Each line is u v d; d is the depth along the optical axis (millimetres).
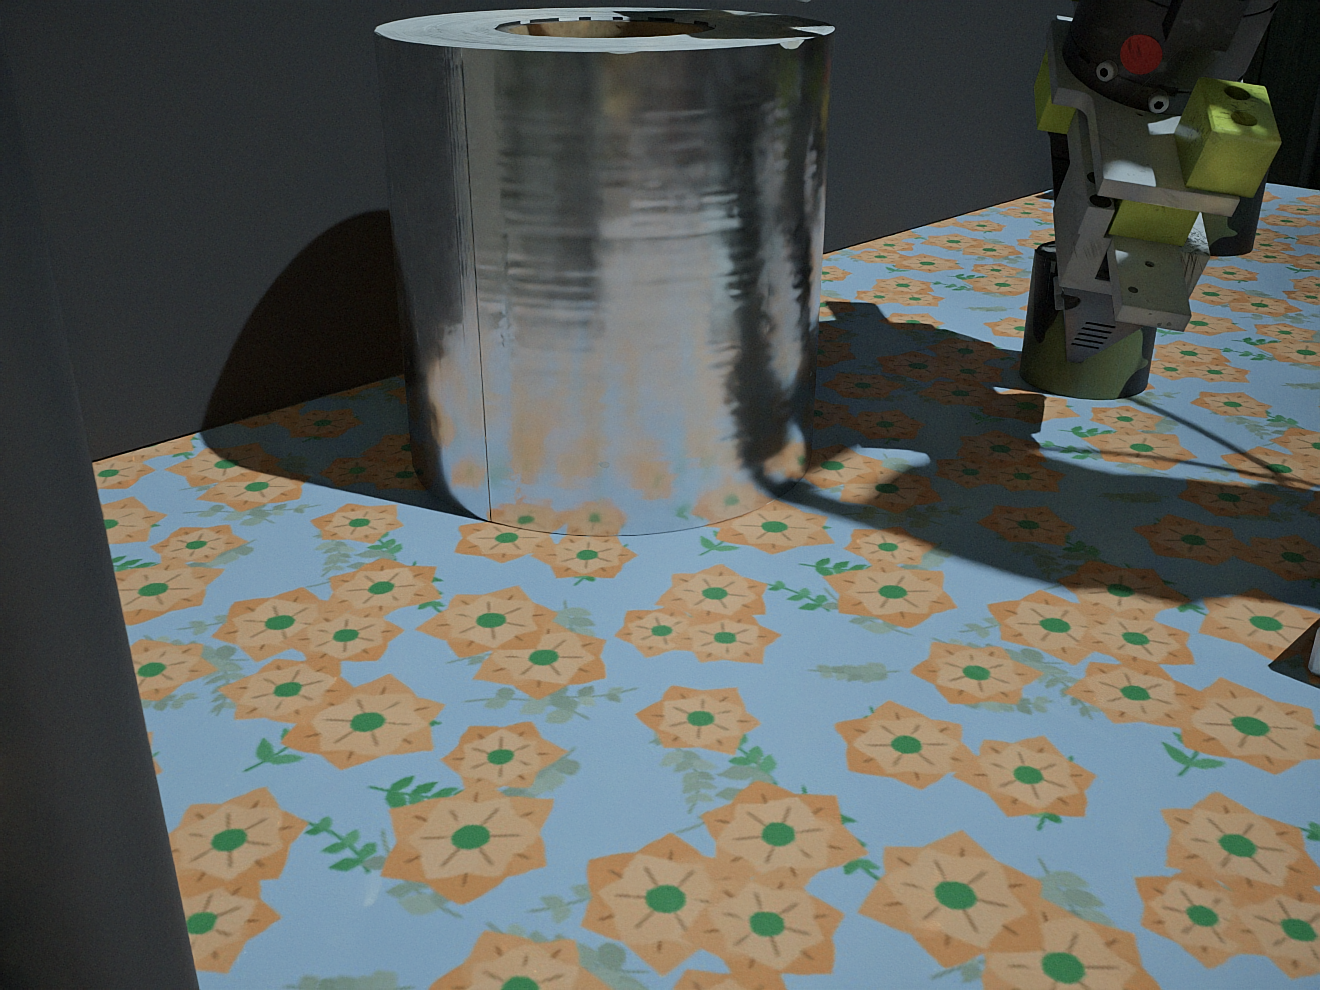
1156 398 489
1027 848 259
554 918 241
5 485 96
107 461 436
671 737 293
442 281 369
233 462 435
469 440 385
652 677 315
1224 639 331
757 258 364
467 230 356
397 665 321
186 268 437
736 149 346
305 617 342
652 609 345
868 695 308
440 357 382
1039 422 467
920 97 701
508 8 496
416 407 405
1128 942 236
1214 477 423
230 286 450
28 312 95
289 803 272
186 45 414
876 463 434
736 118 343
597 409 367
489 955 233
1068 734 294
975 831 264
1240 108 373
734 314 367
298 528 390
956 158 744
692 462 379
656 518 384
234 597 352
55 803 108
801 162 367
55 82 390
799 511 400
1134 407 480
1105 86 408
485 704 305
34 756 105
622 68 328
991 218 759
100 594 107
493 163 344
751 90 342
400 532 387
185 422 454
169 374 444
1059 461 435
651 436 372
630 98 331
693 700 306
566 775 280
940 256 680
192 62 417
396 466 432
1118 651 326
